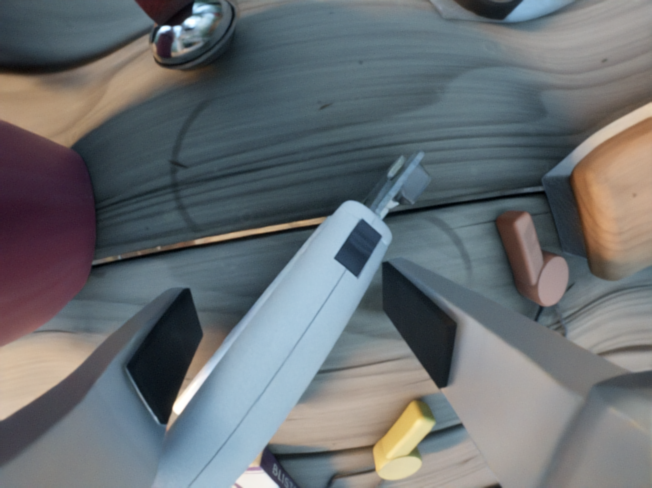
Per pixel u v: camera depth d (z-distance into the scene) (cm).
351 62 9.9
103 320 11.4
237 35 9.6
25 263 5.5
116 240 10.9
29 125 9.9
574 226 9.1
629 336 11.9
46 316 7.1
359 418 12.1
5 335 5.9
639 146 5.9
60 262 7.4
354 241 6.0
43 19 9.1
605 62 9.5
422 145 10.4
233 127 10.3
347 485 13.0
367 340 11.5
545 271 9.2
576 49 9.4
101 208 10.6
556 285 9.3
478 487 13.6
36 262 5.9
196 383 9.1
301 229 11.8
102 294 11.2
